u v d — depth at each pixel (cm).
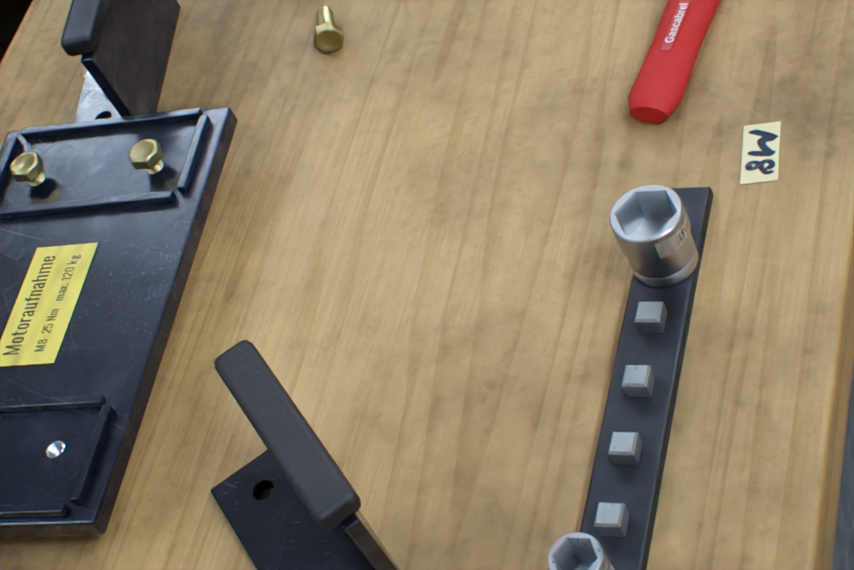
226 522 62.7
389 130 72.9
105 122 75.2
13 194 74.9
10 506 62.8
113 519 64.7
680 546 55.5
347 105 74.9
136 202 71.3
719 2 69.8
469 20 75.6
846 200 62.0
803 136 64.6
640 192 60.9
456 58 74.3
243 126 76.5
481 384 62.5
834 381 57.6
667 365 59.4
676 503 56.6
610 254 64.3
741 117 66.3
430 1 77.3
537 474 59.2
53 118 81.6
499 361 62.9
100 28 74.4
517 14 74.7
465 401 62.3
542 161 68.6
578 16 73.2
